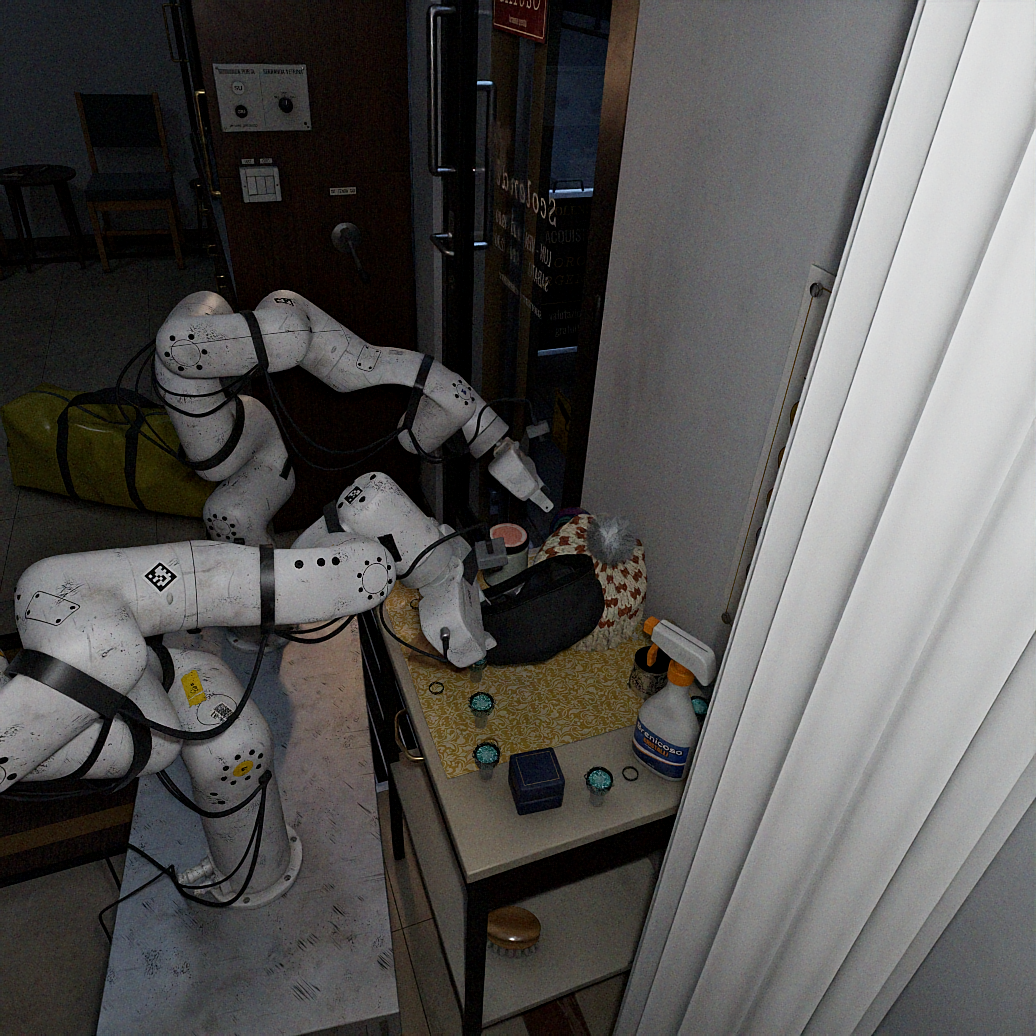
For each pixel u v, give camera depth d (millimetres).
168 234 5061
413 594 1314
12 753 626
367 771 1205
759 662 469
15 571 2495
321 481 2664
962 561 349
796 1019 588
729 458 1047
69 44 4368
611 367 1317
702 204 1008
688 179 1027
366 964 980
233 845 969
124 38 4439
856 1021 583
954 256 319
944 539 360
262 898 1030
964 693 394
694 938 637
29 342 3817
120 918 1010
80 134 4613
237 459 1213
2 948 1590
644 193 1131
